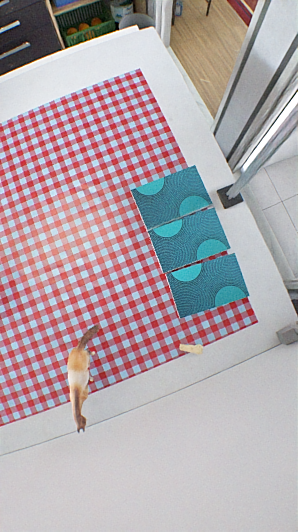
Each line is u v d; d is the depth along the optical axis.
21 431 0.700
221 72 1.774
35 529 0.338
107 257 0.754
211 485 0.334
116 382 0.716
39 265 0.752
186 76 1.769
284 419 0.409
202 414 0.539
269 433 0.392
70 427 0.702
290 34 0.729
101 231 0.763
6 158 0.789
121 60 0.828
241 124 1.249
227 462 0.368
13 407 0.707
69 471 0.501
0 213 0.769
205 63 1.783
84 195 0.775
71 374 0.600
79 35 1.578
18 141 0.795
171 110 0.806
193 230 0.746
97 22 1.666
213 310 0.737
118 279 0.747
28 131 0.799
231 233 0.762
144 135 0.795
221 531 0.250
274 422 0.413
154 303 0.740
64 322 0.734
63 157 0.788
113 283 0.746
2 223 0.766
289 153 1.600
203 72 1.774
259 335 0.730
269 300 0.741
